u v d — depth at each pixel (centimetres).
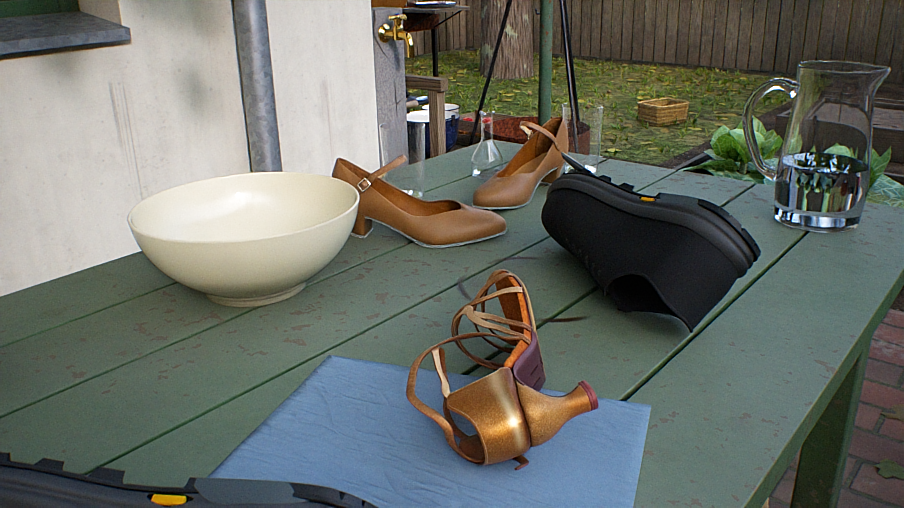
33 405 66.0
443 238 98.9
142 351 74.8
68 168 172.3
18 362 73.1
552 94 615.0
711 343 74.0
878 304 81.0
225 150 203.7
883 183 306.3
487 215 100.6
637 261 76.4
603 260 80.7
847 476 170.3
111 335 78.1
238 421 63.3
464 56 851.2
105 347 75.7
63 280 91.7
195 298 86.2
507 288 66.3
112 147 179.3
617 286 83.2
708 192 118.9
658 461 57.2
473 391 56.3
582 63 783.6
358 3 228.2
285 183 96.9
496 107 575.1
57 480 38.1
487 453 53.5
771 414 62.6
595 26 787.2
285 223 96.3
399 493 54.2
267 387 68.2
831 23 646.4
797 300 82.4
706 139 469.5
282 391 67.5
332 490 36.8
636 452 58.0
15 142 162.1
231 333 78.1
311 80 221.0
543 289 86.5
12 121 160.7
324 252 80.5
